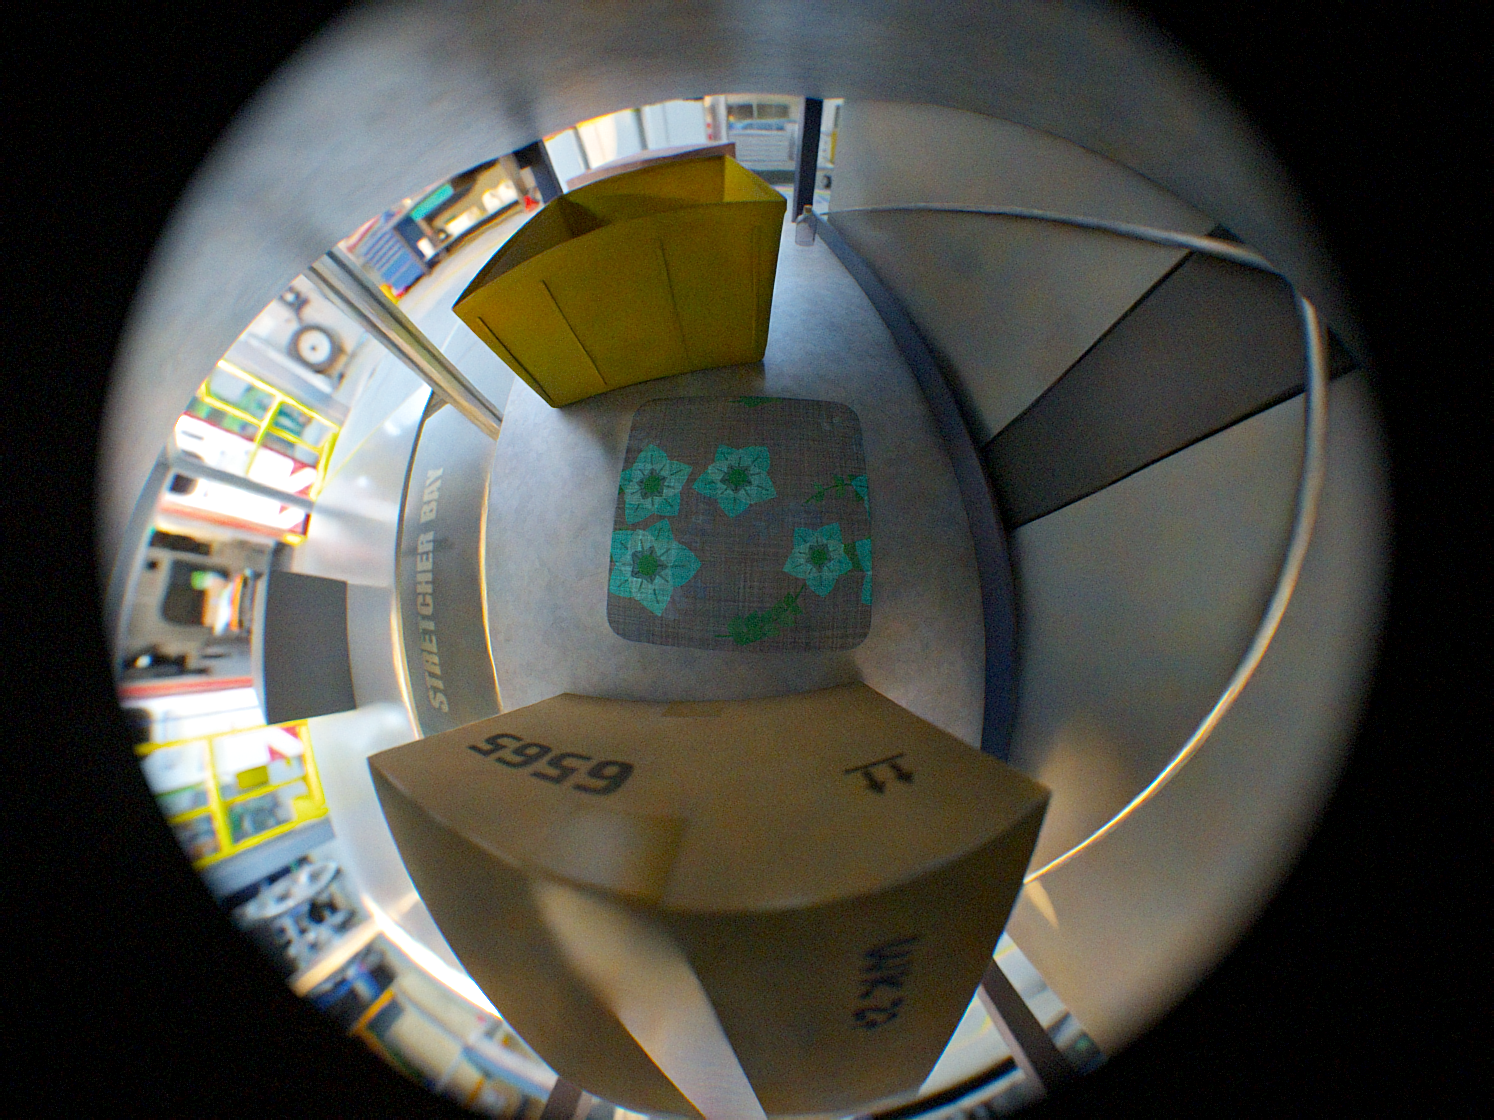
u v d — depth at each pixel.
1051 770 0.119
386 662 0.165
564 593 0.286
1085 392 0.118
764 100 0.764
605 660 0.269
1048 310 0.122
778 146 0.653
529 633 0.274
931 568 0.285
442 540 0.448
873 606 0.278
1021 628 0.234
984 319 0.214
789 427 0.324
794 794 0.091
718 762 0.130
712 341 0.298
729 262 0.196
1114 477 0.106
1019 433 0.222
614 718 0.197
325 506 0.241
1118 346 0.069
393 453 0.247
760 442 0.320
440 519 0.461
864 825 0.060
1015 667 0.204
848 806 0.074
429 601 0.411
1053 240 0.075
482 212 1.140
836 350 0.355
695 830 0.068
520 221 1.191
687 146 0.369
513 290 0.150
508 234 1.084
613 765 0.117
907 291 0.334
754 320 0.272
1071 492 0.161
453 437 0.517
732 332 0.289
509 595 0.284
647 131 1.121
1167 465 0.054
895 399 0.336
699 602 0.282
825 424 0.324
